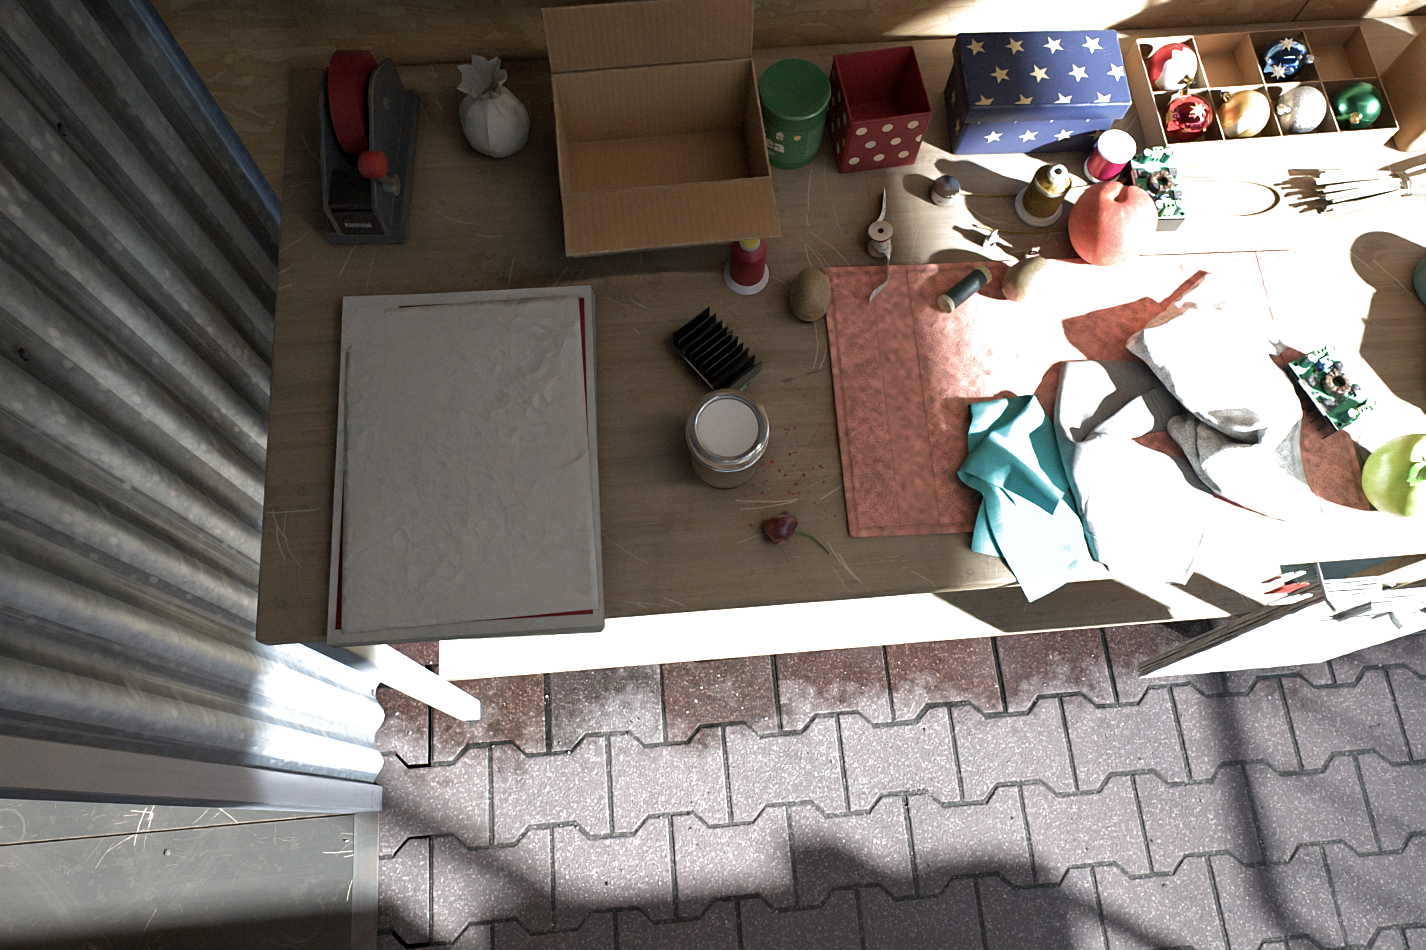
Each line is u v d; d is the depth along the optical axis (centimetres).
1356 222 109.7
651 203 94.8
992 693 179.9
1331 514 98.9
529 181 108.4
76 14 93.6
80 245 91.5
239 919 164.2
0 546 79.4
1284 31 113.6
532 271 104.9
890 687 179.9
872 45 115.5
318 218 106.2
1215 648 132.3
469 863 168.4
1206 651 134.3
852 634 164.4
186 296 112.1
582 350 100.6
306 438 98.4
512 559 93.6
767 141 106.7
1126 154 106.3
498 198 107.6
